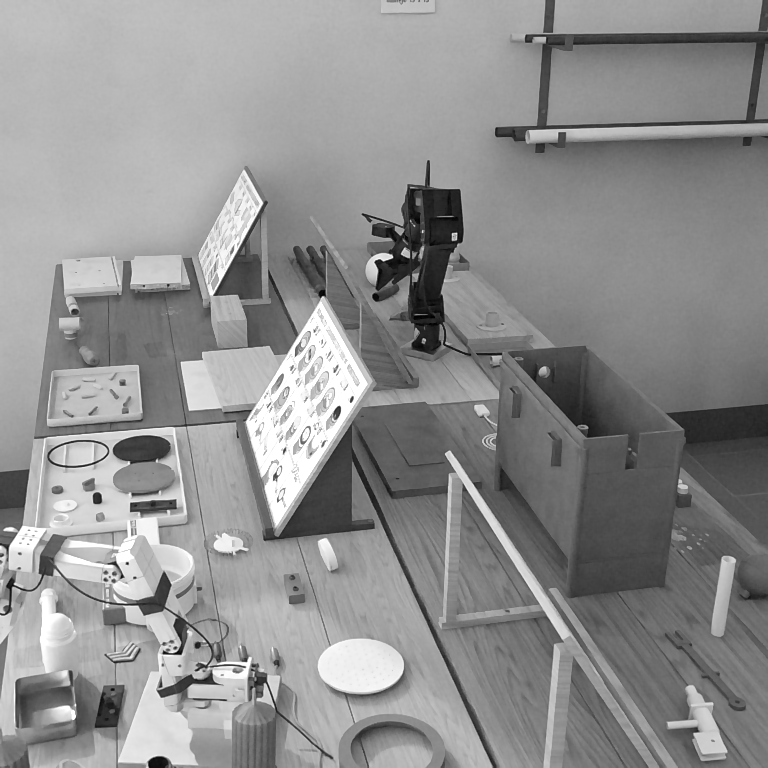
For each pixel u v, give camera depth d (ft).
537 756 4.535
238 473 6.795
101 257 10.663
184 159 10.697
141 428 7.381
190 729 4.577
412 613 5.454
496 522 4.468
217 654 5.079
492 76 11.063
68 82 10.198
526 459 6.053
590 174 11.698
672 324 12.621
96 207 10.684
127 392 7.896
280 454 6.477
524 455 6.080
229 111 10.620
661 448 5.375
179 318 9.379
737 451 13.108
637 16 11.161
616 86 11.392
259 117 10.705
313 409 6.344
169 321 9.310
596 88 11.352
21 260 10.716
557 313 12.238
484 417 7.607
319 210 11.189
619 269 12.202
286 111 10.740
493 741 4.614
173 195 10.805
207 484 6.660
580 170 11.655
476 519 6.312
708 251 12.365
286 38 10.481
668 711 4.803
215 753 4.448
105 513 6.304
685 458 12.921
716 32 11.200
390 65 10.795
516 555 4.242
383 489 6.629
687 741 4.629
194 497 6.510
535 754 4.546
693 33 11.134
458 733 4.657
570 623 5.240
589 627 5.364
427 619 5.517
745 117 11.847
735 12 11.375
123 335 8.986
